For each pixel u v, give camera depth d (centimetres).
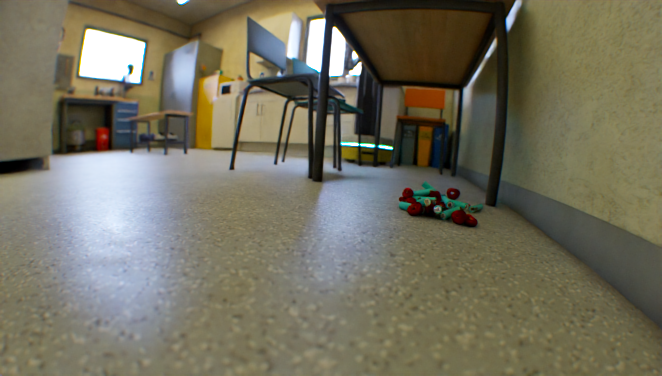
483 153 111.9
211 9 367.0
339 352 14.4
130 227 29.7
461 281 24.3
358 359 13.8
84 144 247.9
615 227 20.3
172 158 161.6
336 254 30.3
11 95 48.3
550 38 38.3
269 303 19.1
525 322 16.2
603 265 21.5
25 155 61.9
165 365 10.5
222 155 217.4
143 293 16.6
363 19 86.1
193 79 351.3
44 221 23.6
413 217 50.2
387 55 124.3
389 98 247.7
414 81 168.0
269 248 30.2
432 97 207.0
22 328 7.0
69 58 206.4
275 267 25.5
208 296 18.6
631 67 15.8
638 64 14.3
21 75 50.5
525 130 58.9
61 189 43.9
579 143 31.5
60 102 214.2
